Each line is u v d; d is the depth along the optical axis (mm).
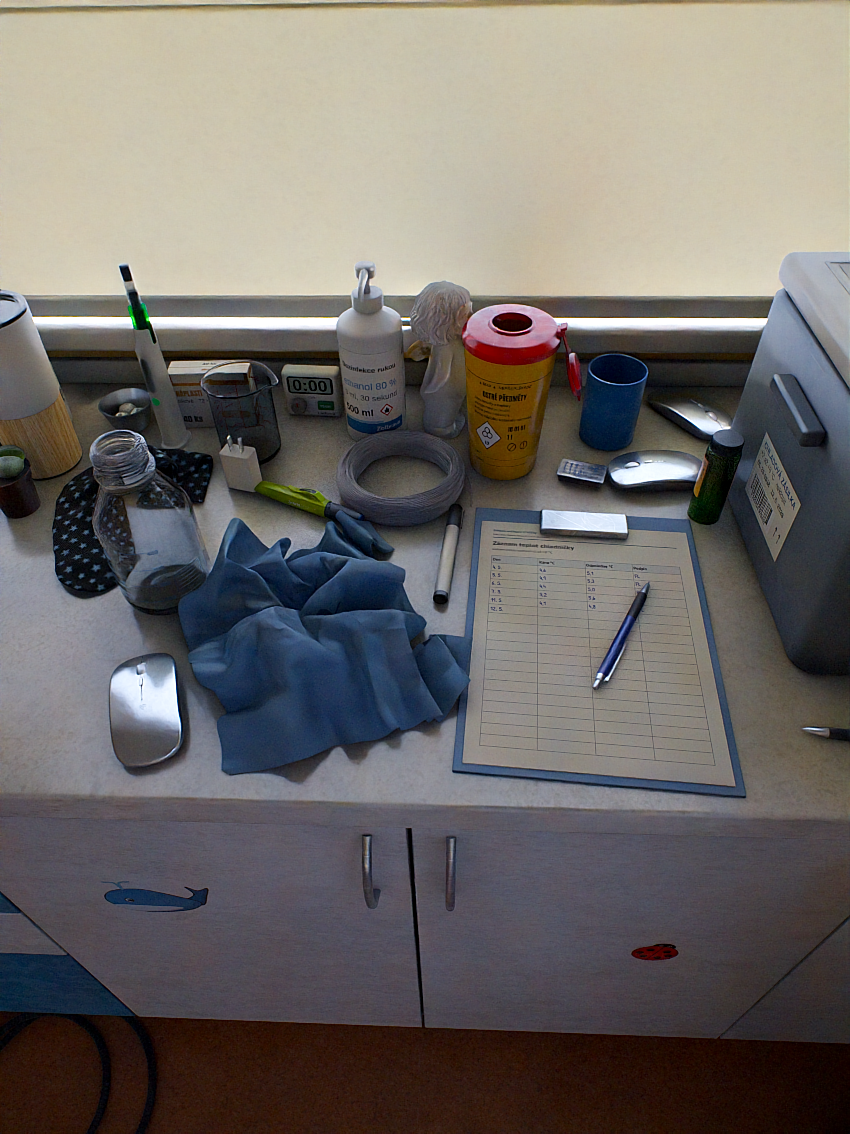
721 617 696
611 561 744
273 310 897
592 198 800
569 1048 1197
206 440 903
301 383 899
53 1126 1138
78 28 708
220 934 861
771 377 700
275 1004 1068
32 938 897
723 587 722
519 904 761
